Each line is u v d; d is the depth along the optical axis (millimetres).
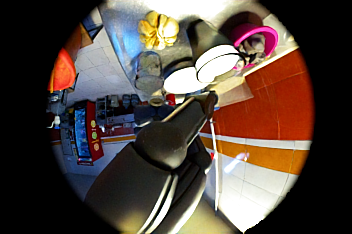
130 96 2268
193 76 289
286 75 129
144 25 75
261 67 238
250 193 254
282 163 139
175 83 327
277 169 154
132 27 82
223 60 99
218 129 654
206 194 875
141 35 92
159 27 80
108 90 1466
